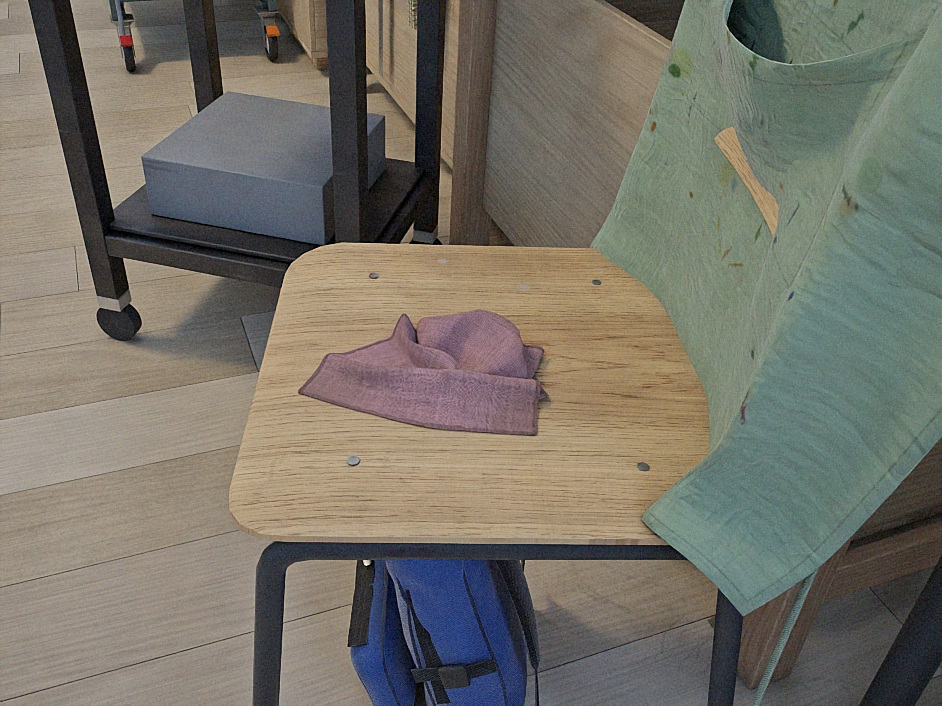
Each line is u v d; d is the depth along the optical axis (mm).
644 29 1087
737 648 713
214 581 1139
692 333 806
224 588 1132
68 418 1366
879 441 542
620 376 778
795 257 575
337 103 1163
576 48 1240
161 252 1384
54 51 1224
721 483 619
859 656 1101
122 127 2208
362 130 1196
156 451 1320
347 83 1143
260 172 1348
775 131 600
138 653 1052
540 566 1186
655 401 753
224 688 1022
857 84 515
